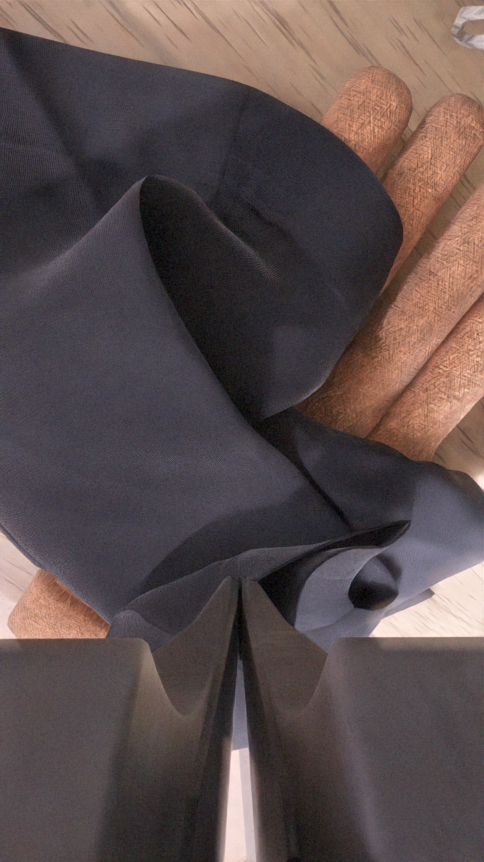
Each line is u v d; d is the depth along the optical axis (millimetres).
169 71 138
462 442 191
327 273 131
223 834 100
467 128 132
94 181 149
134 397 126
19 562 197
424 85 149
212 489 149
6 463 139
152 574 165
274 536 160
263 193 139
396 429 156
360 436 157
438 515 157
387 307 148
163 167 148
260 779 83
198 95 139
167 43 141
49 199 147
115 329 119
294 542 160
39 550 152
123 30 140
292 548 144
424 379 153
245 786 366
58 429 132
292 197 134
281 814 53
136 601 155
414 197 136
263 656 86
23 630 188
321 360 131
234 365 130
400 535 146
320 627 169
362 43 144
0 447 137
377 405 153
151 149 147
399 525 150
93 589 162
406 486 150
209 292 128
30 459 137
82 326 121
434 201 138
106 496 144
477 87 150
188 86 138
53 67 136
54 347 124
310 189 133
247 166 141
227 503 153
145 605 151
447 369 151
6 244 144
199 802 53
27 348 125
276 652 87
